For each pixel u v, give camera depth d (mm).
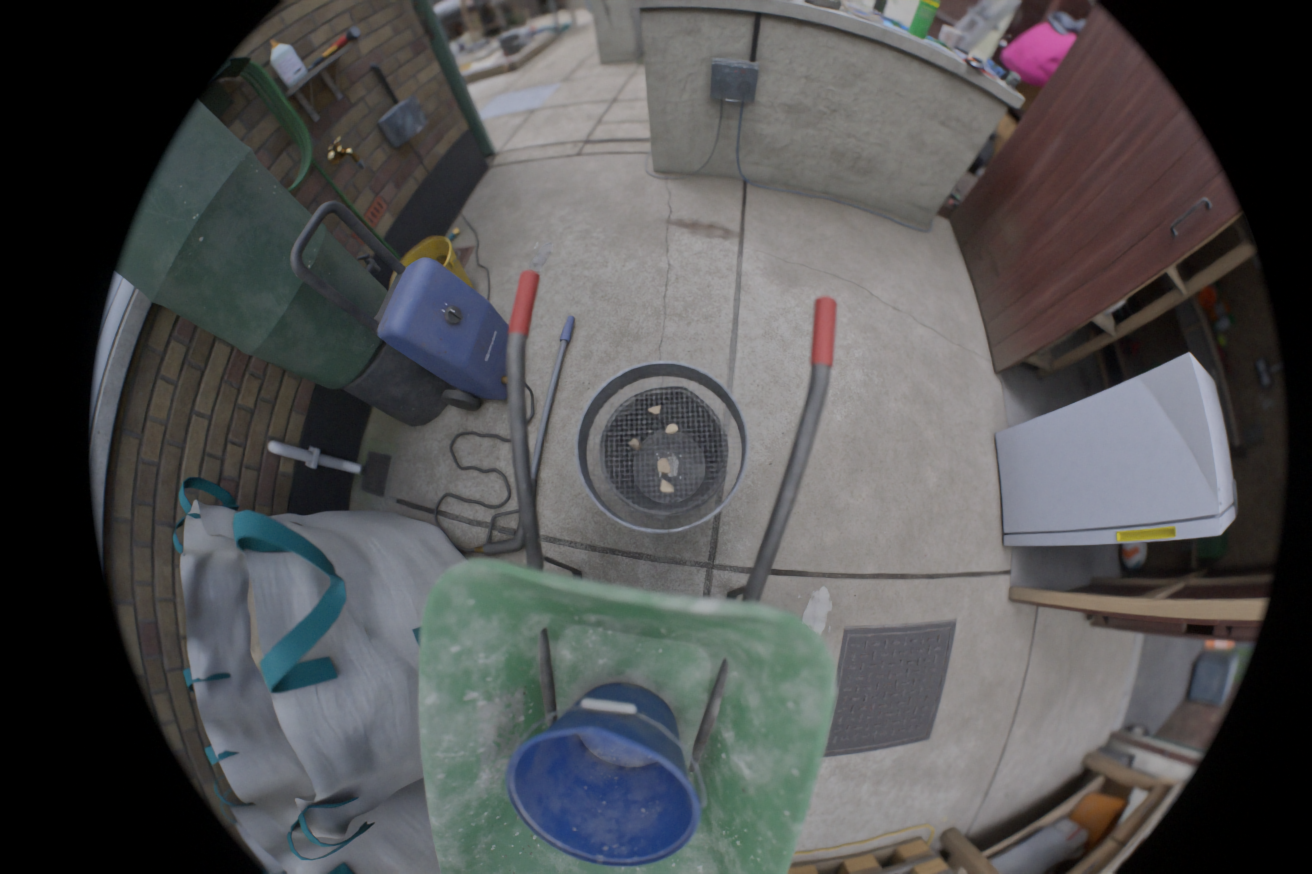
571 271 1205
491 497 1012
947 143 847
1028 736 753
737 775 452
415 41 519
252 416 524
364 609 478
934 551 975
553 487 1023
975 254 1175
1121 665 757
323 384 628
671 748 410
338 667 344
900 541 986
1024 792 655
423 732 333
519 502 588
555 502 1013
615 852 315
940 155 916
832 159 1129
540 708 563
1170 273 292
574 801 406
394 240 989
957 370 1130
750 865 321
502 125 1550
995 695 830
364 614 472
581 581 421
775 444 1056
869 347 1139
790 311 1164
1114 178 335
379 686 404
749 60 759
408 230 1048
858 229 1280
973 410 1093
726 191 1315
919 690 864
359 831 206
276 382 604
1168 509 309
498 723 465
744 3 524
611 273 1198
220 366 377
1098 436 570
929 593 942
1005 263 985
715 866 376
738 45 704
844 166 1148
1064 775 628
